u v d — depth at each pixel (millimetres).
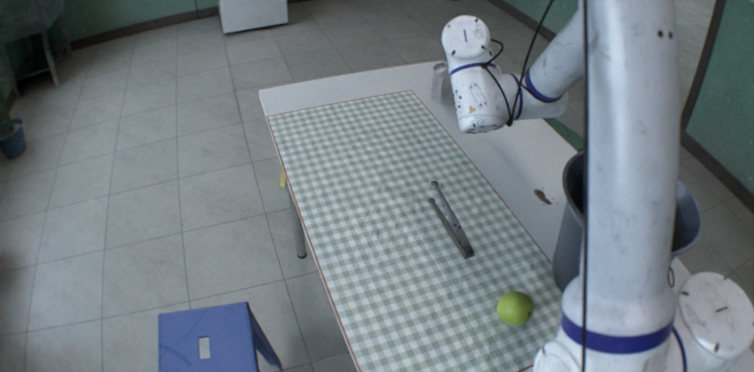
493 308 911
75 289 1782
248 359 1144
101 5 3660
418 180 1208
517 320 837
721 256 1944
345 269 988
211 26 3974
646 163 444
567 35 755
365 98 1510
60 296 1743
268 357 1550
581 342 512
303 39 3683
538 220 1101
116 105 2960
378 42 3636
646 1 406
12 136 2406
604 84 456
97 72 3380
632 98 436
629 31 421
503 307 852
